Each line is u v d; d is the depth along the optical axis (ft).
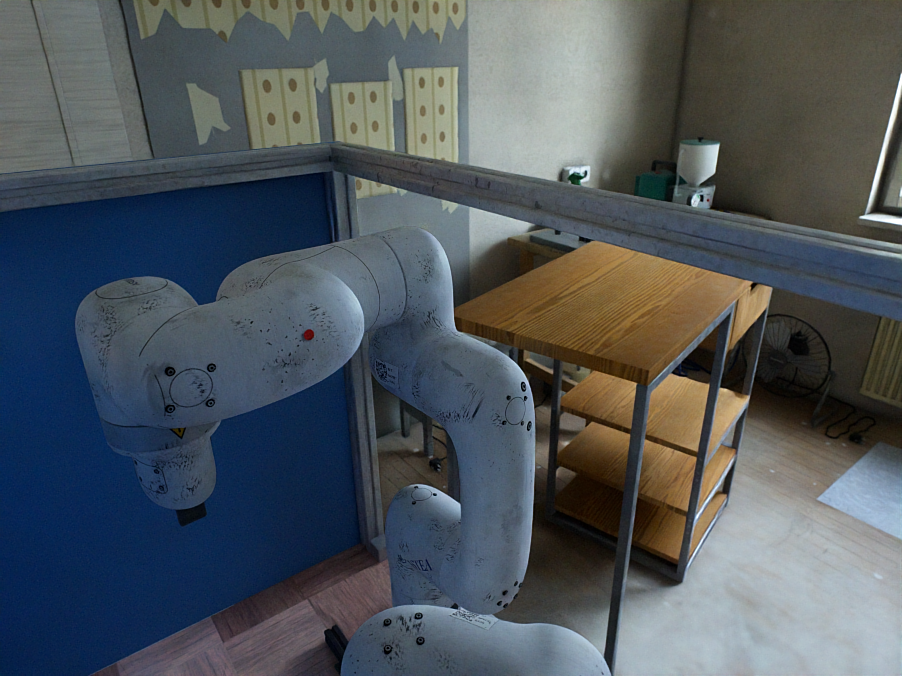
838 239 1.094
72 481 2.370
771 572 6.552
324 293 1.375
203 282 2.421
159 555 2.688
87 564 2.511
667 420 6.406
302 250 1.581
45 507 2.342
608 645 4.845
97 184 2.037
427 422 8.347
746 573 6.545
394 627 1.226
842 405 9.615
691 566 6.650
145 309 1.240
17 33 4.729
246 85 6.402
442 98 7.837
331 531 3.230
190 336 1.185
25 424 2.210
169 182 2.143
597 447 7.243
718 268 1.227
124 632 2.708
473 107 8.178
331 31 6.744
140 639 2.766
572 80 9.057
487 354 1.672
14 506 2.276
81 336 1.274
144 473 1.426
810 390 10.051
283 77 6.597
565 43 8.756
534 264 9.824
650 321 4.527
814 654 5.649
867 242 1.062
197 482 1.439
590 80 9.269
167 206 2.255
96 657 2.667
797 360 9.262
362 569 3.205
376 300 1.609
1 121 4.848
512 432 1.647
